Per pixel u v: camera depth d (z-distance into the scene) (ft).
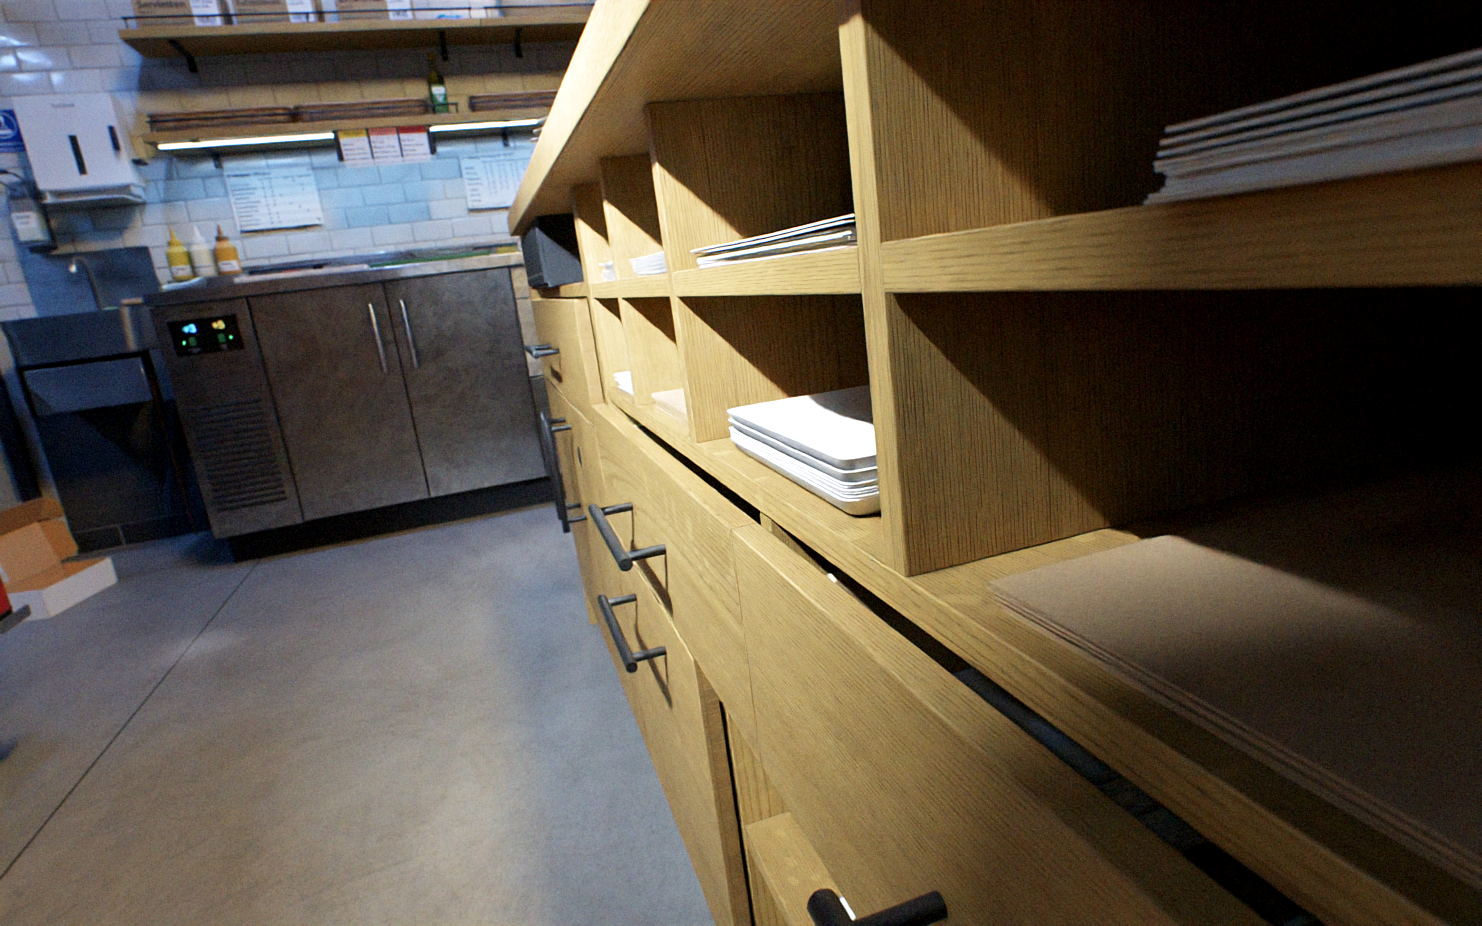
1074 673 0.793
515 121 10.398
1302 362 1.211
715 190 1.965
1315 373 1.223
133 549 10.396
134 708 5.887
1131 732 0.704
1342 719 0.624
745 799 2.407
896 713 0.993
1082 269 0.656
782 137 1.991
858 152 0.973
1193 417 1.166
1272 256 0.500
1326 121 0.440
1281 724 0.626
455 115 10.004
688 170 1.936
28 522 8.701
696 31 1.368
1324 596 0.816
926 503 1.055
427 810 4.275
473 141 10.982
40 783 5.019
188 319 8.395
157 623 7.585
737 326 2.044
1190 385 1.154
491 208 11.204
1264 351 1.184
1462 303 1.293
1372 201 0.439
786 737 1.493
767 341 2.076
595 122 2.031
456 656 6.088
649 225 2.694
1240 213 0.514
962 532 1.081
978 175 0.992
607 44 1.520
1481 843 0.493
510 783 4.422
